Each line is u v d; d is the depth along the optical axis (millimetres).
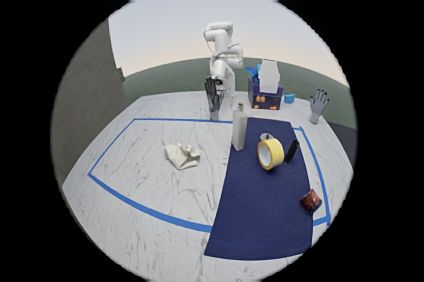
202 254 214
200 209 328
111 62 1896
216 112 634
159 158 509
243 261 178
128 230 260
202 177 419
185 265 185
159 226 286
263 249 192
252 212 293
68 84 987
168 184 407
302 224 206
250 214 290
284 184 337
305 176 332
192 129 640
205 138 574
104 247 175
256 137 534
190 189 386
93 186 389
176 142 577
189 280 141
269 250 183
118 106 2497
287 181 342
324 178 293
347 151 935
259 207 300
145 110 927
